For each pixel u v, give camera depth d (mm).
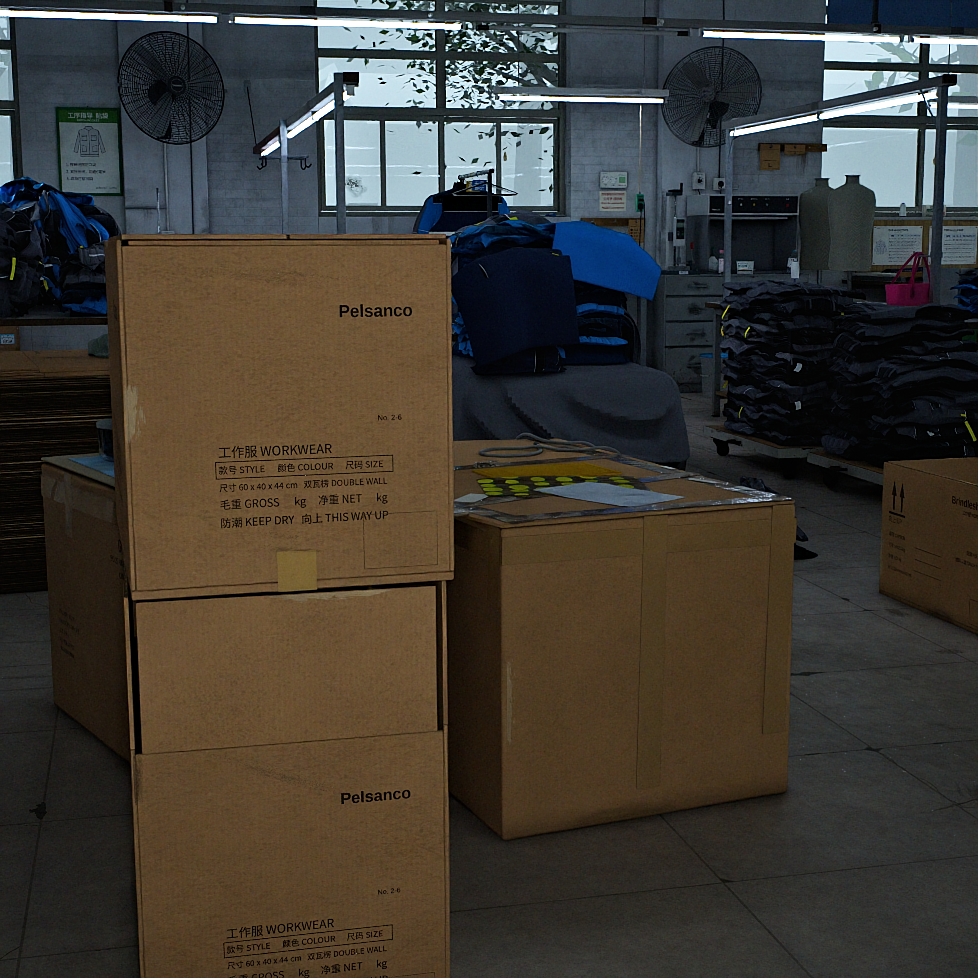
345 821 1948
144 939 1910
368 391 1862
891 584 4518
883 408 6077
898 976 2182
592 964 2223
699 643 2783
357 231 10876
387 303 1851
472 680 2760
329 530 1875
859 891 2470
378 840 1962
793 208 11006
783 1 11354
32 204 7054
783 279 10903
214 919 1927
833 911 2396
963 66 11946
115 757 3137
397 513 1895
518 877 2531
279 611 1886
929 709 3437
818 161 11612
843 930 2329
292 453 1848
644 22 8206
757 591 2818
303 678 1906
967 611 4133
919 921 2359
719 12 11129
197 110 10041
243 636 1880
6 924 2363
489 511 2710
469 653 2765
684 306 10760
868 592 4599
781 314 6876
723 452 7590
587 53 11068
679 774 2807
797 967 2211
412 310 1861
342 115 6062
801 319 6746
